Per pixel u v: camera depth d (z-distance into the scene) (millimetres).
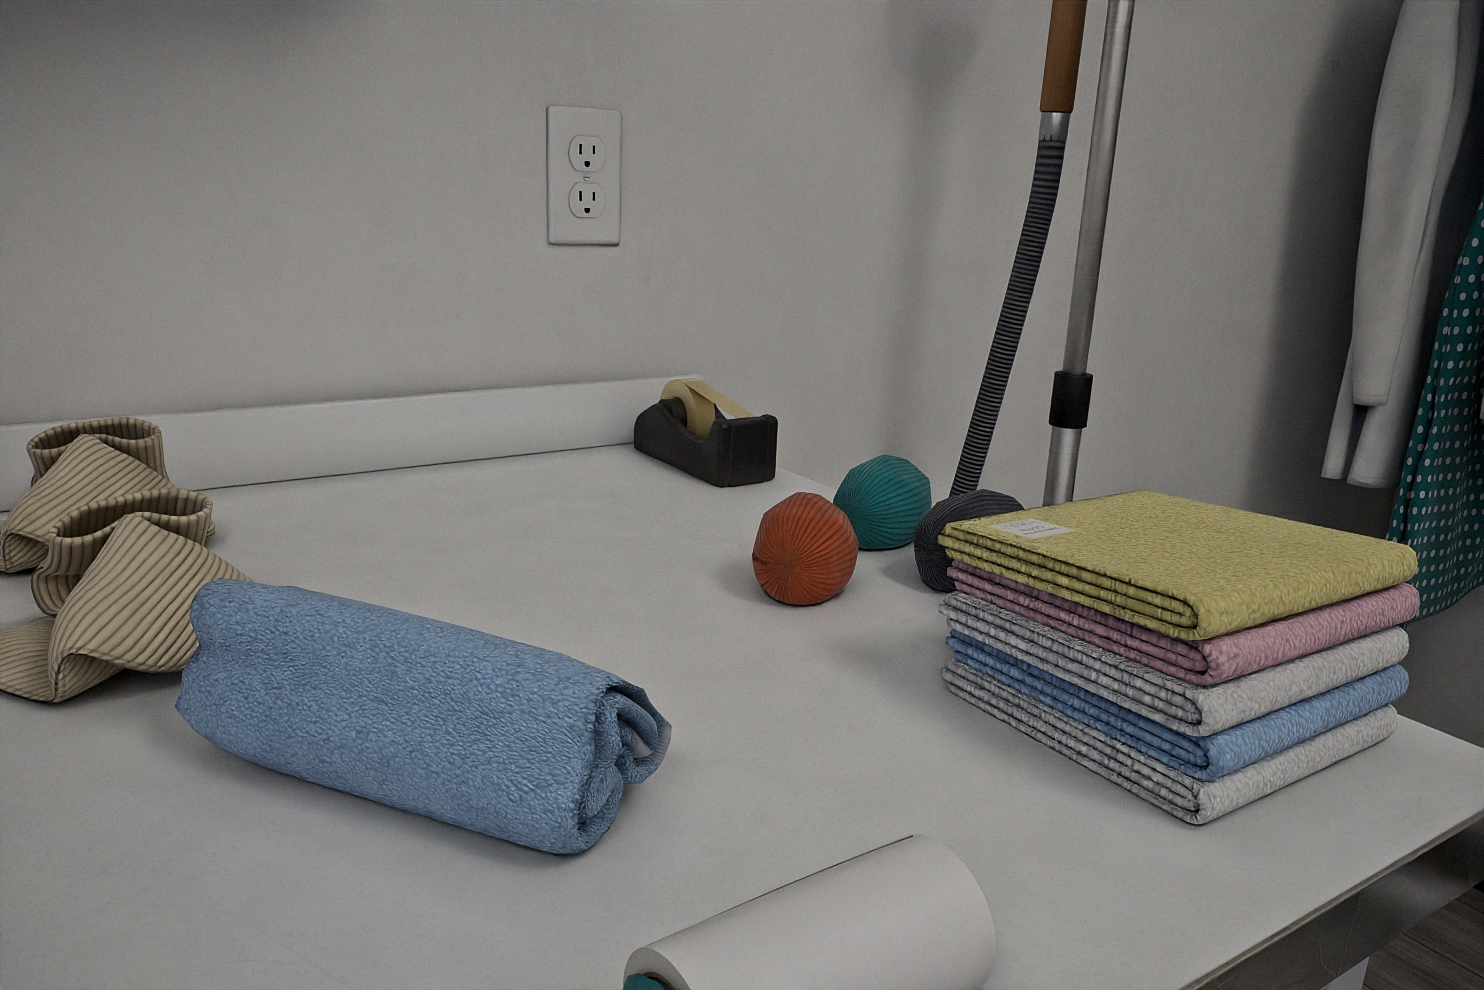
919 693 558
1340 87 1560
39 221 755
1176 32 1341
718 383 1102
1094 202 993
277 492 845
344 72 838
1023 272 1058
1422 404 1448
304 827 425
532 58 914
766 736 509
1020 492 1402
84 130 756
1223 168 1461
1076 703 495
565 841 395
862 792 466
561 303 985
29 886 385
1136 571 462
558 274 977
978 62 1181
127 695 522
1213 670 432
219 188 811
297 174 838
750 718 525
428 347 929
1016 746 510
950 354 1270
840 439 1210
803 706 539
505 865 407
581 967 357
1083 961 370
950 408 1293
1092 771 491
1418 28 1352
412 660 416
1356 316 1467
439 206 903
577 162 952
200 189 804
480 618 627
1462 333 1395
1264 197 1528
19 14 720
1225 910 399
